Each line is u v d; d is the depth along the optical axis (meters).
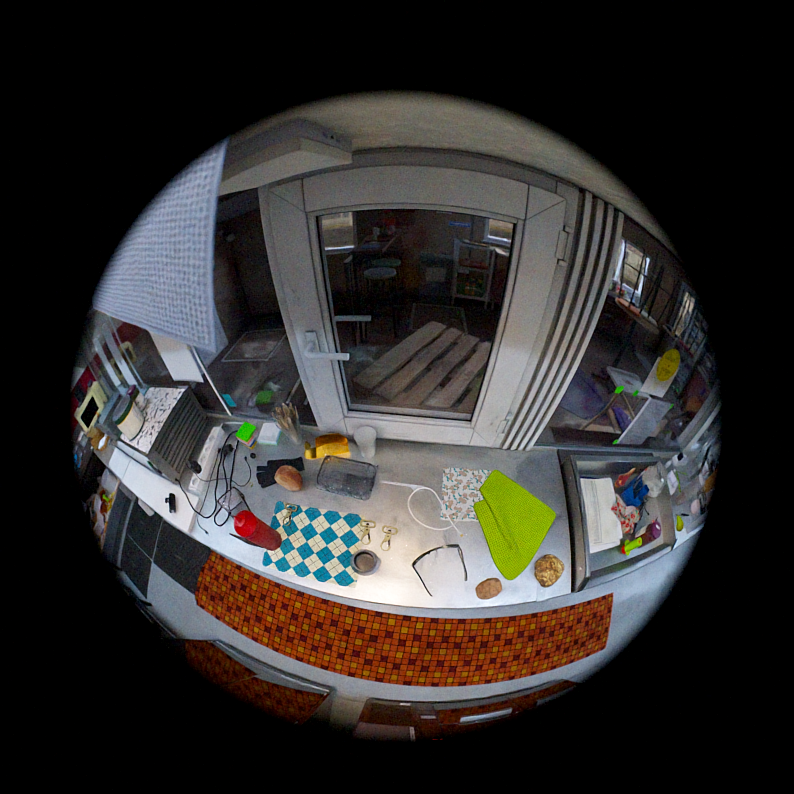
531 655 0.807
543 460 0.889
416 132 0.170
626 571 0.496
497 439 0.891
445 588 0.619
